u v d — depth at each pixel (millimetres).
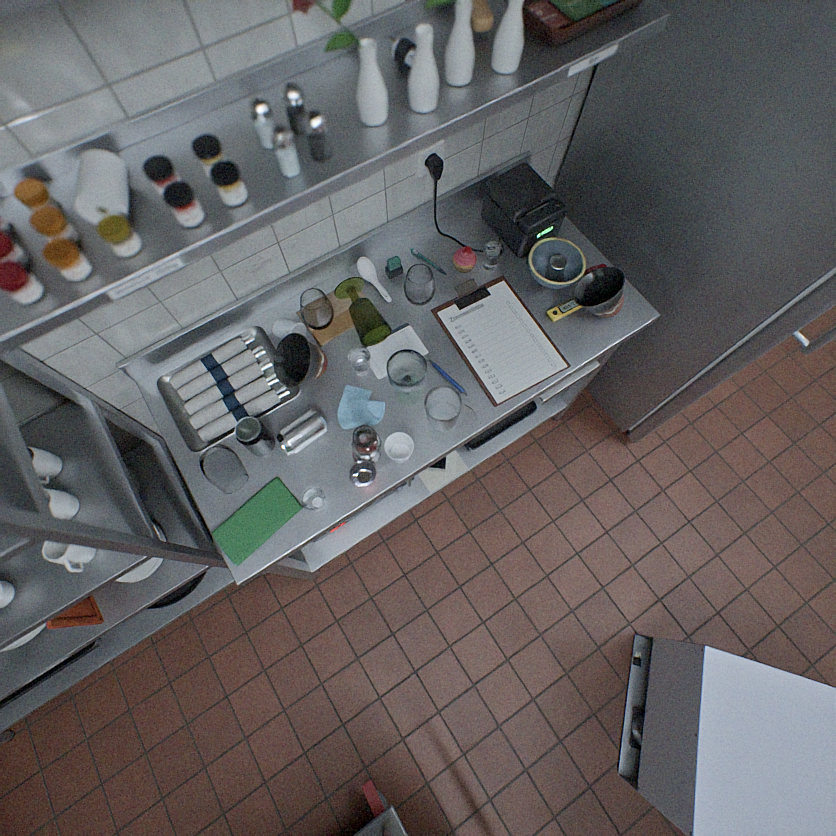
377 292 1360
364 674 1797
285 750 1715
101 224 690
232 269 1174
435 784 1681
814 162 969
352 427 1215
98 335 1107
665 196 1290
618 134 1313
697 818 1251
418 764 1700
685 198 1243
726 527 1980
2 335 680
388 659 1814
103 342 1131
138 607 1366
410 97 813
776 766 1290
